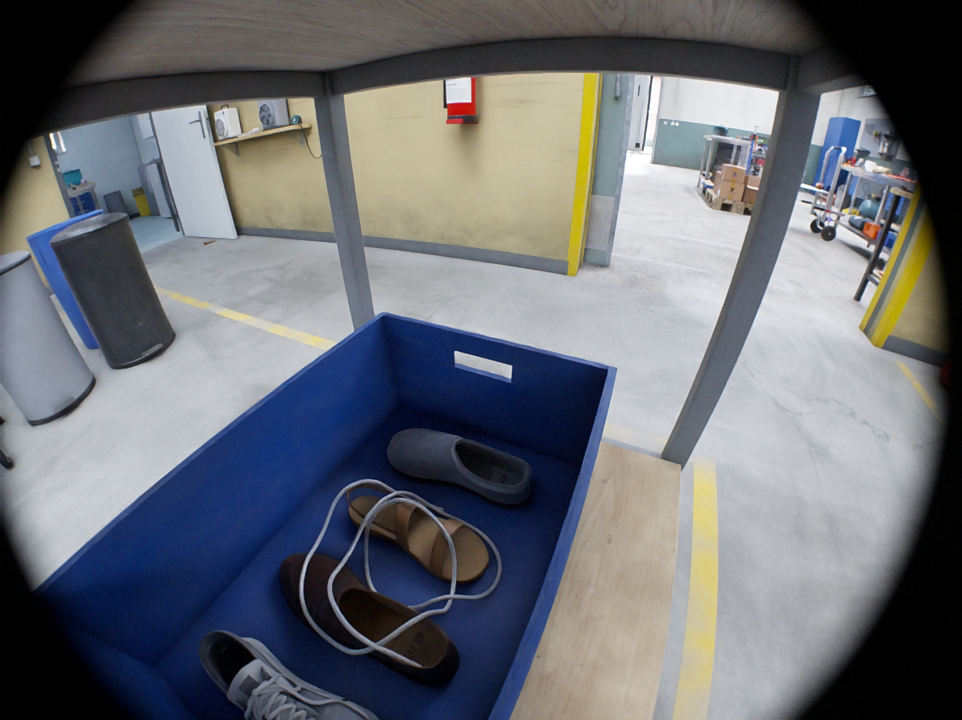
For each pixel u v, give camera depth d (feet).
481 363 4.079
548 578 0.823
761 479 2.562
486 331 4.668
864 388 3.383
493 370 3.963
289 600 1.292
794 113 0.932
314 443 1.731
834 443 2.763
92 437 3.084
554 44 1.212
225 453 1.267
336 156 1.939
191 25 0.666
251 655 1.066
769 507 2.338
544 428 1.887
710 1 0.629
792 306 5.249
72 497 2.435
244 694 0.847
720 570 2.010
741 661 1.526
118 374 4.075
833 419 3.025
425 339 1.952
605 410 1.317
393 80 1.576
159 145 9.061
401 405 2.377
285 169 7.919
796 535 2.105
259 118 6.853
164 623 1.069
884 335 3.994
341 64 1.541
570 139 5.036
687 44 1.005
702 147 26.767
